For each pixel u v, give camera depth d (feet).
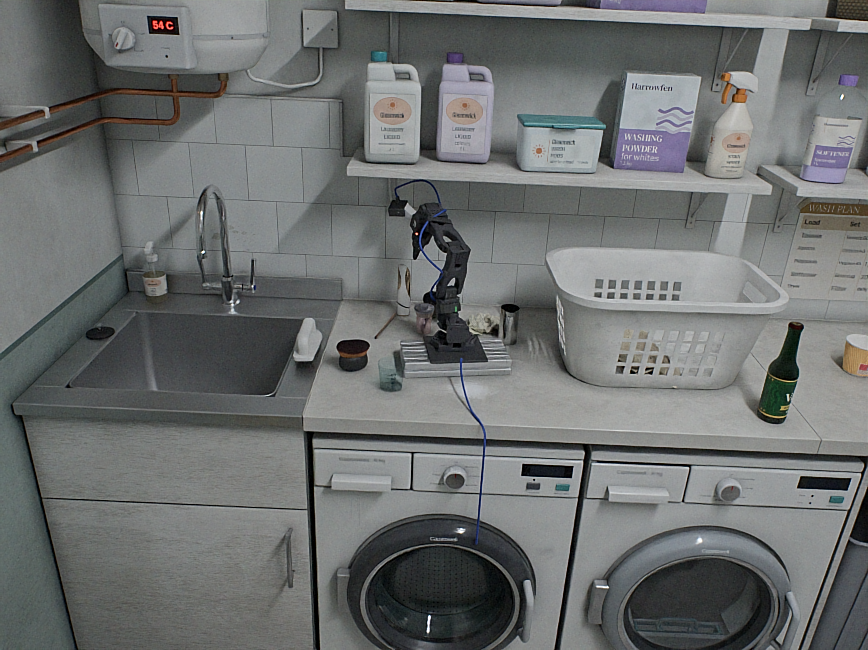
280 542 5.589
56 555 5.689
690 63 5.960
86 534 5.592
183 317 6.471
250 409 5.066
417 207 6.500
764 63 5.949
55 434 5.201
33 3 5.112
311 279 6.776
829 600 5.989
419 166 5.678
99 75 6.088
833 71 5.965
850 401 5.510
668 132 5.716
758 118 6.136
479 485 5.298
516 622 5.678
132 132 6.264
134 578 5.776
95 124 5.715
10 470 5.084
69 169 5.708
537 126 5.483
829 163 5.638
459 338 5.576
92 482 5.378
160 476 5.342
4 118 4.835
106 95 5.618
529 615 5.437
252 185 6.443
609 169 5.854
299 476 5.318
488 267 6.732
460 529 5.354
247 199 6.498
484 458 5.007
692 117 5.652
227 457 5.258
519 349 6.076
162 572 5.743
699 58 5.942
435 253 6.683
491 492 5.323
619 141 5.777
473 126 5.677
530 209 6.488
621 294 6.822
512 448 5.175
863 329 6.736
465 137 5.719
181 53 4.675
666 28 5.850
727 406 5.369
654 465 5.212
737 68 5.969
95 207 6.167
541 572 5.664
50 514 5.514
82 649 6.130
